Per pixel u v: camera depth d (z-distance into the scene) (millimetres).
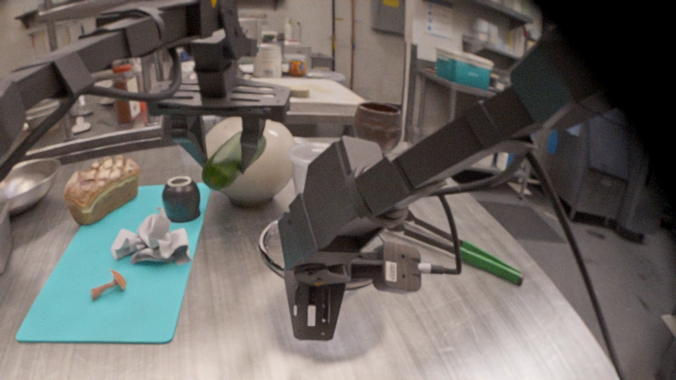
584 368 504
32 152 1154
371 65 3904
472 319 587
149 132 1175
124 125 1216
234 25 303
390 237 742
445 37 2232
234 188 766
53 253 764
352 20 3422
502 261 657
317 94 1385
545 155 2684
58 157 1185
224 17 283
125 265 706
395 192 220
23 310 652
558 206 193
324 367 538
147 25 223
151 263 704
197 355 563
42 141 1223
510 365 521
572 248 216
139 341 581
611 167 2128
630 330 1738
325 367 538
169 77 1982
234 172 452
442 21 2124
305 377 529
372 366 535
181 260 702
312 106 1283
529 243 2335
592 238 2484
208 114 398
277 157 718
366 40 3658
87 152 1191
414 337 566
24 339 598
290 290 455
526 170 2609
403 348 553
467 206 846
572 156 2325
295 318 454
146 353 570
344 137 256
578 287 2014
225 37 324
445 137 174
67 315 628
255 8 3374
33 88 178
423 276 660
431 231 750
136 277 680
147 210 838
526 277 661
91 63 204
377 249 406
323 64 3458
